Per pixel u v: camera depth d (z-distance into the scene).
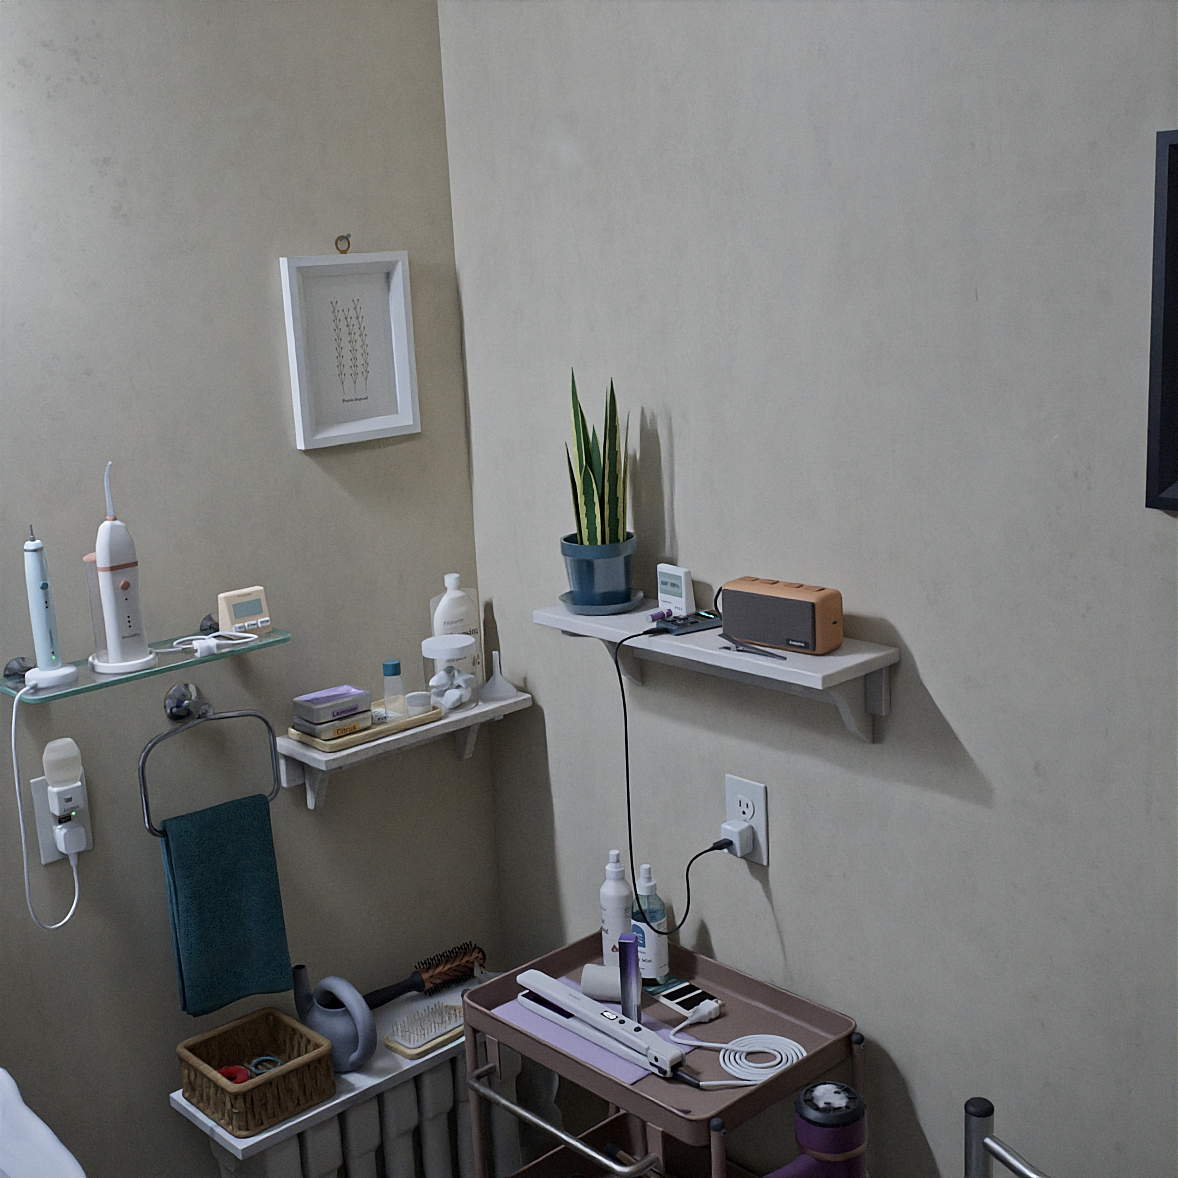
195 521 2.061
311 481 2.176
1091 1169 1.763
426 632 2.350
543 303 2.167
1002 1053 1.825
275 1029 2.178
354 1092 2.091
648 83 1.942
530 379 2.219
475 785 2.458
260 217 2.066
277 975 2.125
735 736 2.052
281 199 2.084
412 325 2.234
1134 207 1.505
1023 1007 1.790
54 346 1.899
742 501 1.961
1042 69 1.548
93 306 1.926
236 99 2.019
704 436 1.988
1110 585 1.603
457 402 2.331
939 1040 1.893
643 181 1.981
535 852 2.431
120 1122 2.107
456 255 2.289
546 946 2.458
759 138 1.829
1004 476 1.671
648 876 2.117
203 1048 2.116
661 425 2.042
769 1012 2.050
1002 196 1.608
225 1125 2.012
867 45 1.694
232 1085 1.983
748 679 1.995
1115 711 1.627
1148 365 1.526
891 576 1.810
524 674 2.363
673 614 2.028
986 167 1.615
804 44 1.755
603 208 2.043
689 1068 1.925
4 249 1.842
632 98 1.967
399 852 2.372
